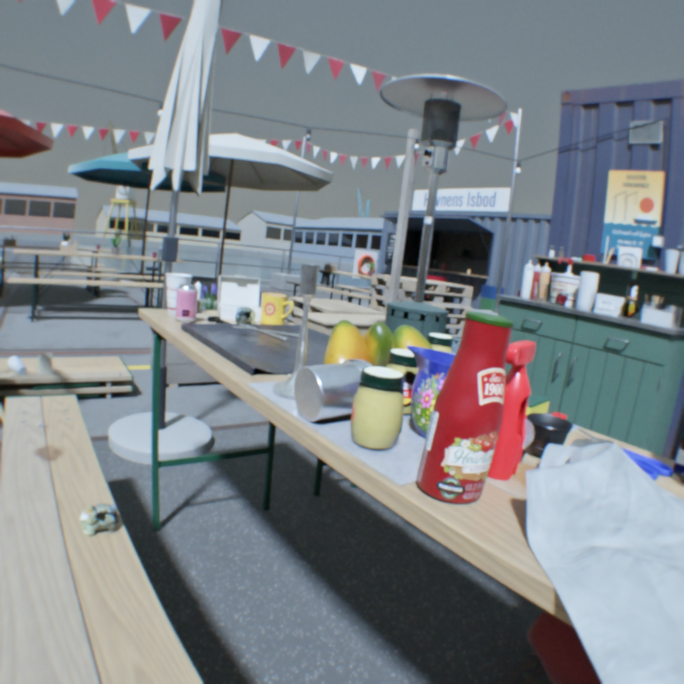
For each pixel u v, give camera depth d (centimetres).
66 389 256.1
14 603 54.8
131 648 52.9
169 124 194.8
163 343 217.9
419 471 52.2
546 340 275.5
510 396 55.3
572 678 91.4
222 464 214.5
